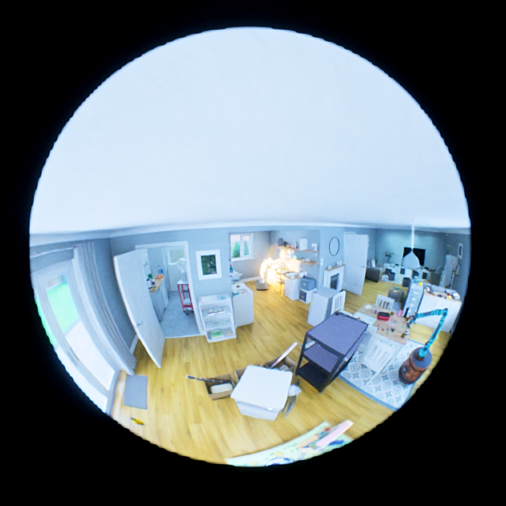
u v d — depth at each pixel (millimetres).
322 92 78
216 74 60
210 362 1782
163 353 1764
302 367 1425
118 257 1202
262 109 134
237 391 726
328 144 209
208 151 253
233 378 1460
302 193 654
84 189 179
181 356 1809
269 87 87
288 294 4196
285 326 2811
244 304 2933
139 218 974
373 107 60
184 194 565
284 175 424
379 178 298
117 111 51
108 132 77
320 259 3668
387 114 54
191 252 2379
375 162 215
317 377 1158
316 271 3816
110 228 1177
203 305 2496
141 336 1291
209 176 404
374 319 1414
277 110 135
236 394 690
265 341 2372
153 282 3137
